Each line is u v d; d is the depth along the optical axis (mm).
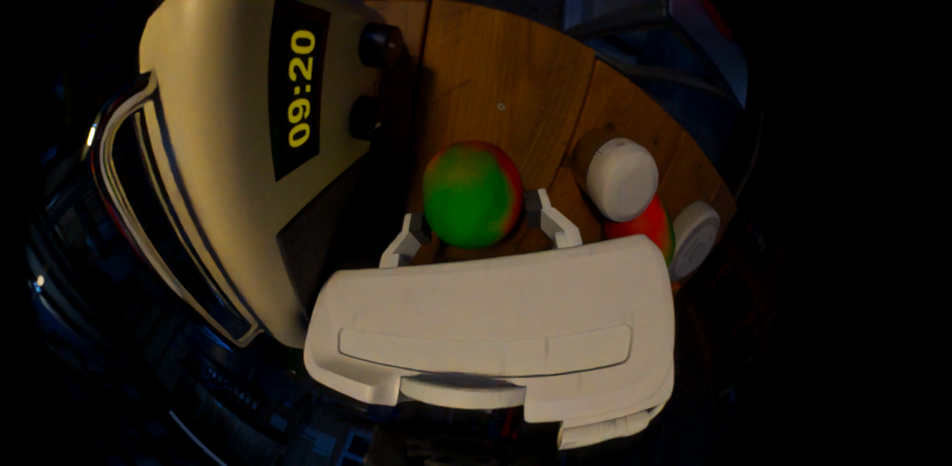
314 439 1560
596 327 55
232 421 1369
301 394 725
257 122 52
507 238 216
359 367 91
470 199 113
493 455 51
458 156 126
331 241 144
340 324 114
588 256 71
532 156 158
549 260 80
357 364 93
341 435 1676
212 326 83
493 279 89
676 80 148
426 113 161
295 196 89
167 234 2407
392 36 82
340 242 163
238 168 54
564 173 157
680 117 348
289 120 65
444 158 133
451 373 76
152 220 1842
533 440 1491
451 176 121
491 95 139
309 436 1574
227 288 108
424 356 86
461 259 250
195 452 560
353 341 107
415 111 163
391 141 184
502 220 113
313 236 115
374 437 84
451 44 121
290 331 130
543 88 122
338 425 1769
